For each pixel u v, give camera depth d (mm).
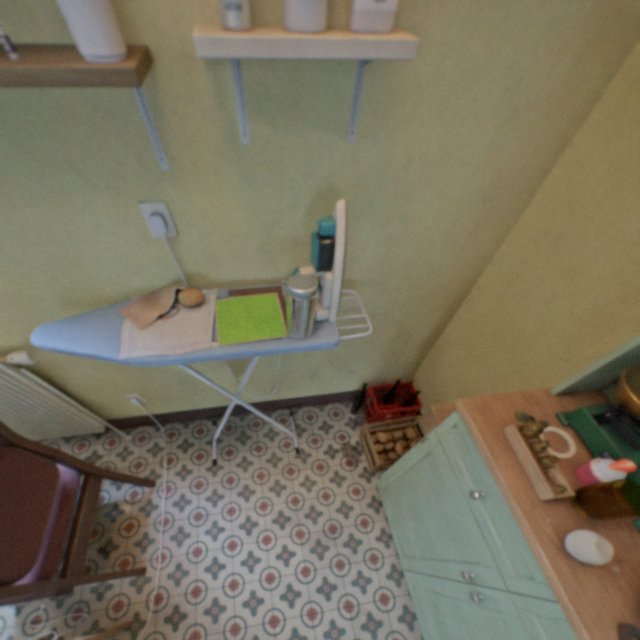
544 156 667
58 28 413
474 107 567
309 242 765
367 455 1468
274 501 1375
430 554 901
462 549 721
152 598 1153
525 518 497
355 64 490
